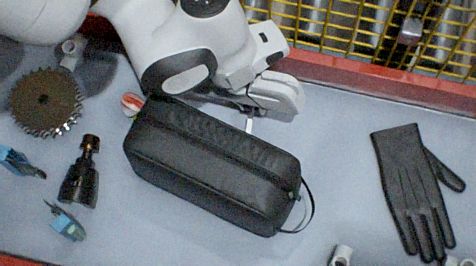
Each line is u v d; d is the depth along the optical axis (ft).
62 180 4.305
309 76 4.363
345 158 4.306
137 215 4.236
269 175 3.649
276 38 3.754
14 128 4.402
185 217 4.227
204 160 3.669
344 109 4.391
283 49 3.726
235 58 3.572
